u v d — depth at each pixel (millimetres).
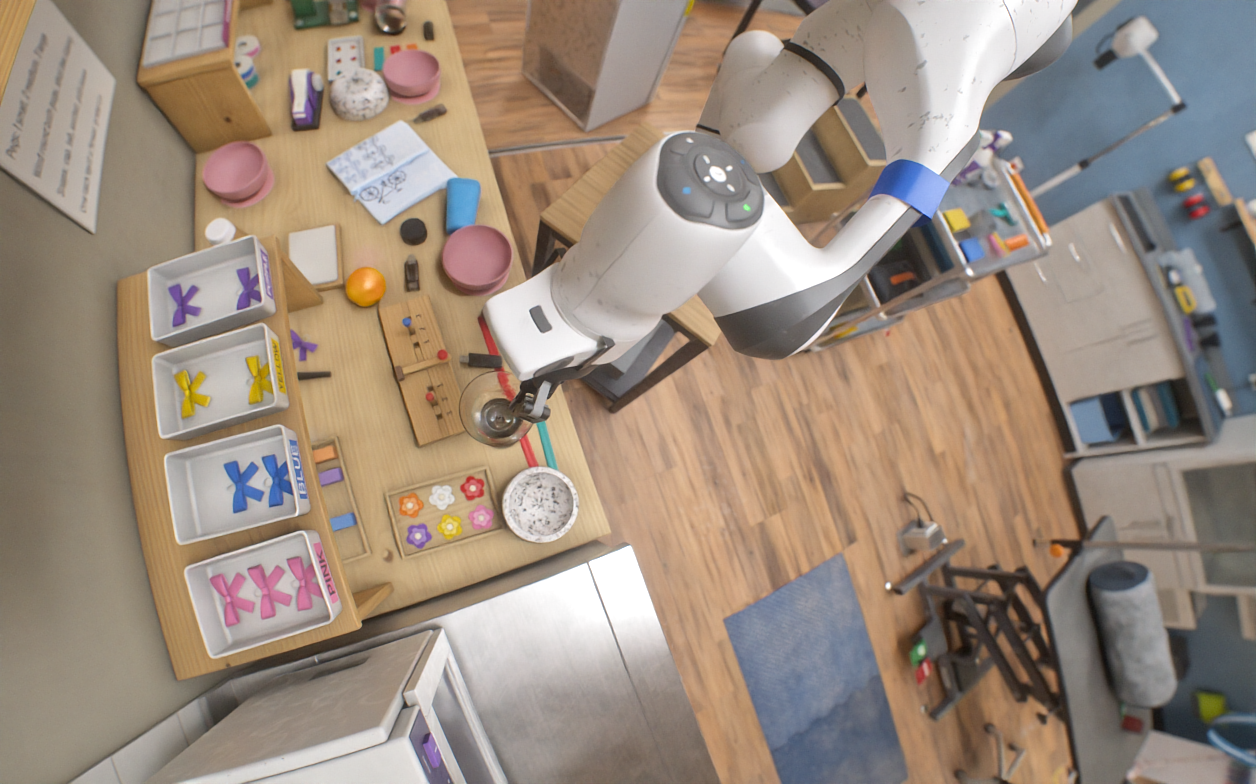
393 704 304
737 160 239
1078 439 2249
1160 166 1704
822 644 1576
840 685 1551
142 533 382
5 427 250
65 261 349
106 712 259
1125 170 1878
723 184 229
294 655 492
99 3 397
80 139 374
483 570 663
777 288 300
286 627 404
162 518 394
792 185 1843
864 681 1582
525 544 691
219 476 423
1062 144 2154
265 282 467
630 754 539
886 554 1767
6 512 233
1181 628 1955
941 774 1574
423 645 447
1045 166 2297
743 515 1633
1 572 214
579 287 293
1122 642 949
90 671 261
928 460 1962
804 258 302
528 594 565
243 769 228
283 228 699
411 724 290
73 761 209
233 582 399
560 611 570
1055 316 2204
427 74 845
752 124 506
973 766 1628
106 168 428
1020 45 229
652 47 1617
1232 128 1337
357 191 739
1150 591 912
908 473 1906
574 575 588
